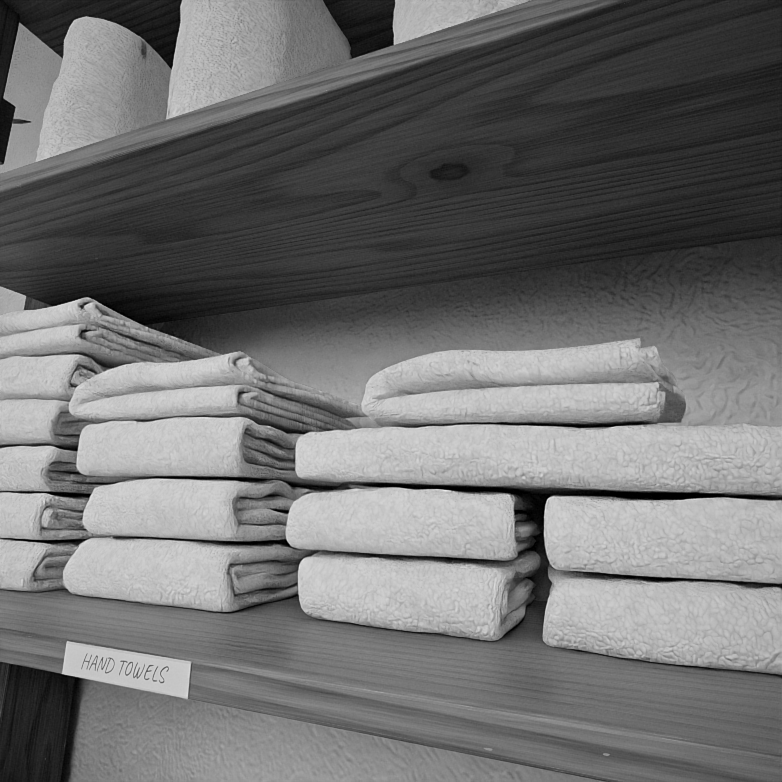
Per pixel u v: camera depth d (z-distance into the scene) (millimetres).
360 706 231
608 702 221
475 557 333
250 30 460
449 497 341
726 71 294
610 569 298
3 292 915
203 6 454
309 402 475
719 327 485
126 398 439
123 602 416
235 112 341
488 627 309
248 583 395
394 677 247
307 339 655
